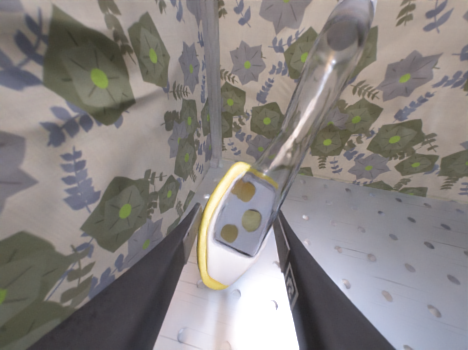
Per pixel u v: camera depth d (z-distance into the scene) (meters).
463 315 0.233
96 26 0.119
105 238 0.155
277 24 0.245
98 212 0.143
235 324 0.206
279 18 0.241
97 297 0.065
